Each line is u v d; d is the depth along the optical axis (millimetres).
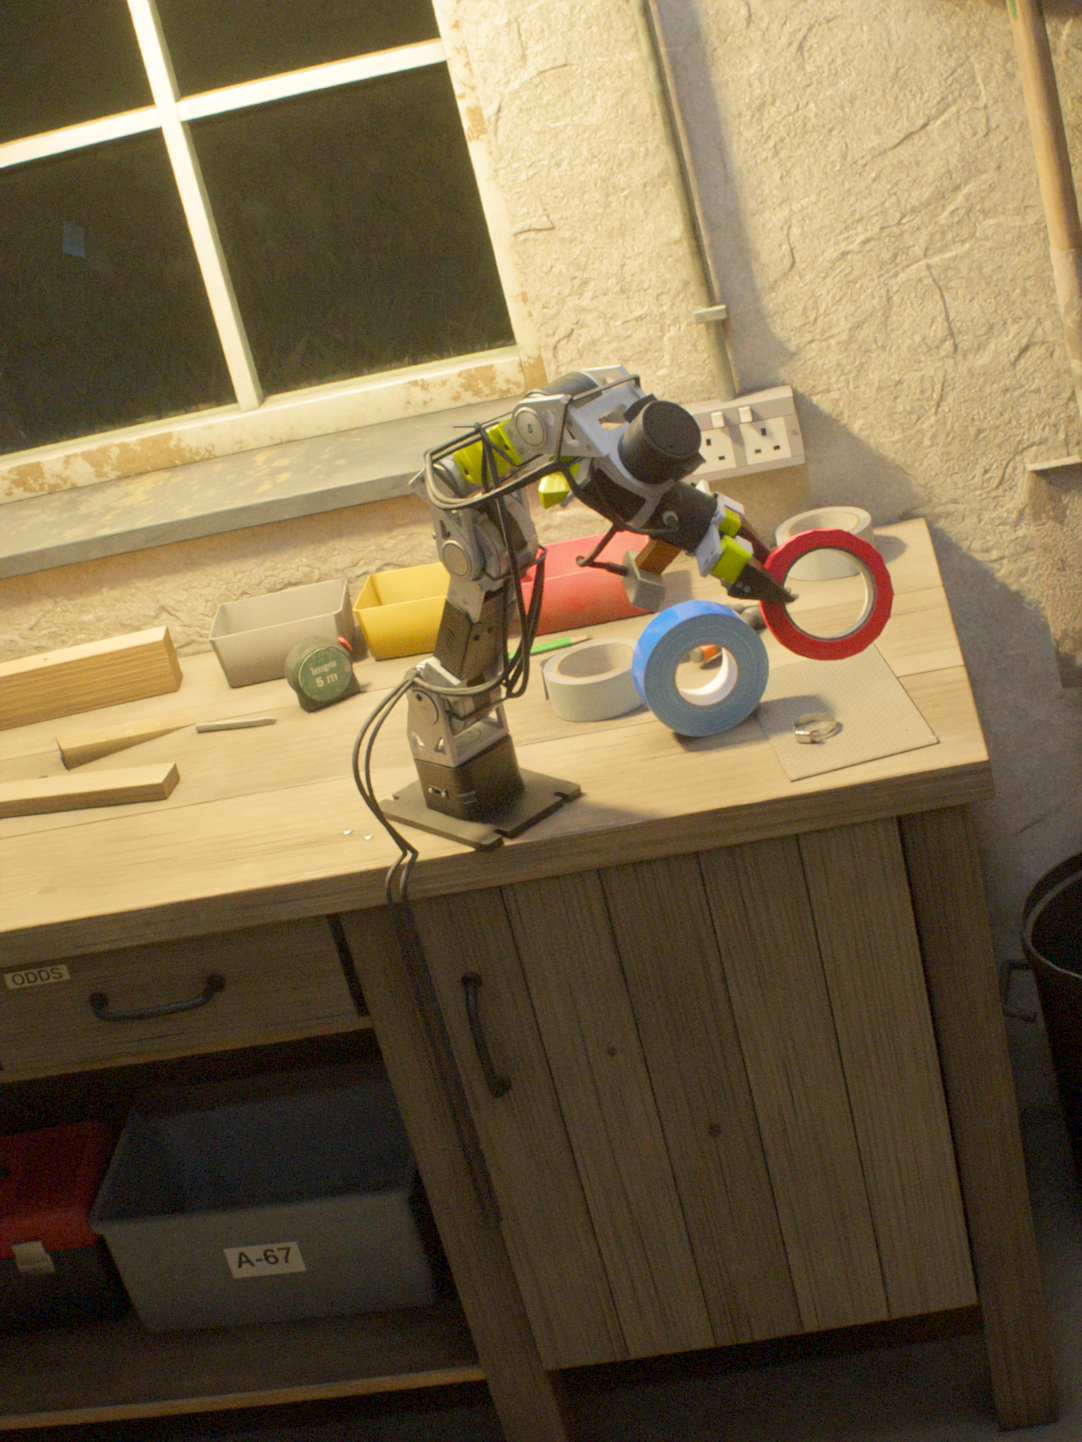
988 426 2776
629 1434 2820
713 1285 2562
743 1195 2507
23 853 2541
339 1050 3200
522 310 2951
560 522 2858
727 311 2708
